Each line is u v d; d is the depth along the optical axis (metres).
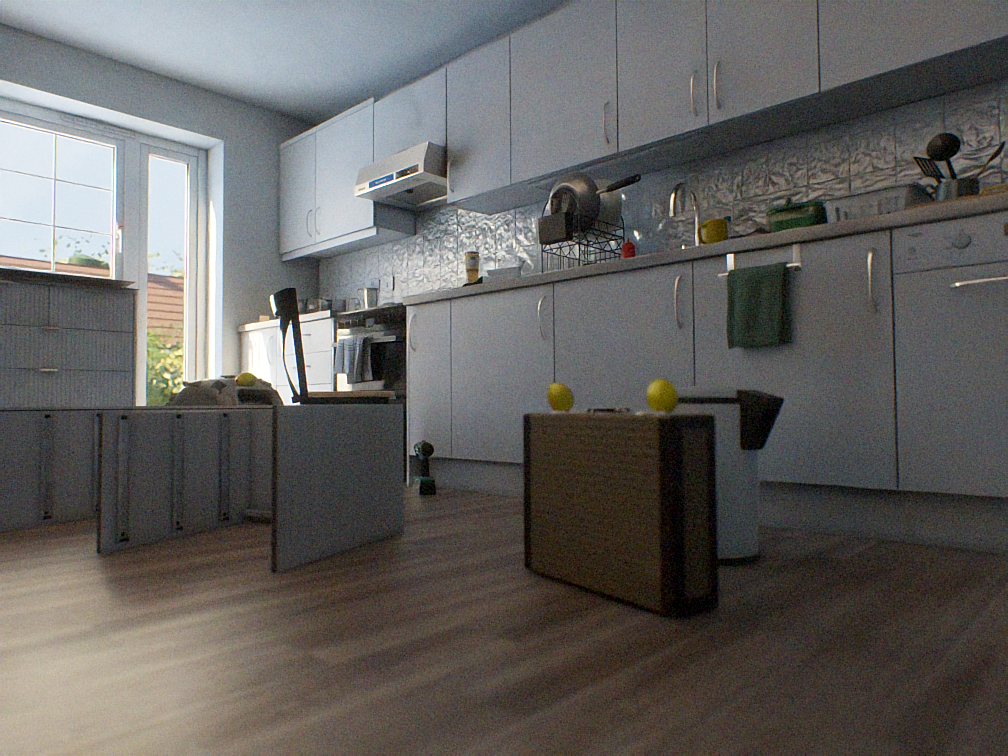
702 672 1.023
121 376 3.610
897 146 2.440
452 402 3.138
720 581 1.540
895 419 1.909
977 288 1.784
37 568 1.709
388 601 1.402
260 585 1.533
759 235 2.162
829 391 2.027
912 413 1.879
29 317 3.322
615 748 0.800
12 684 0.997
